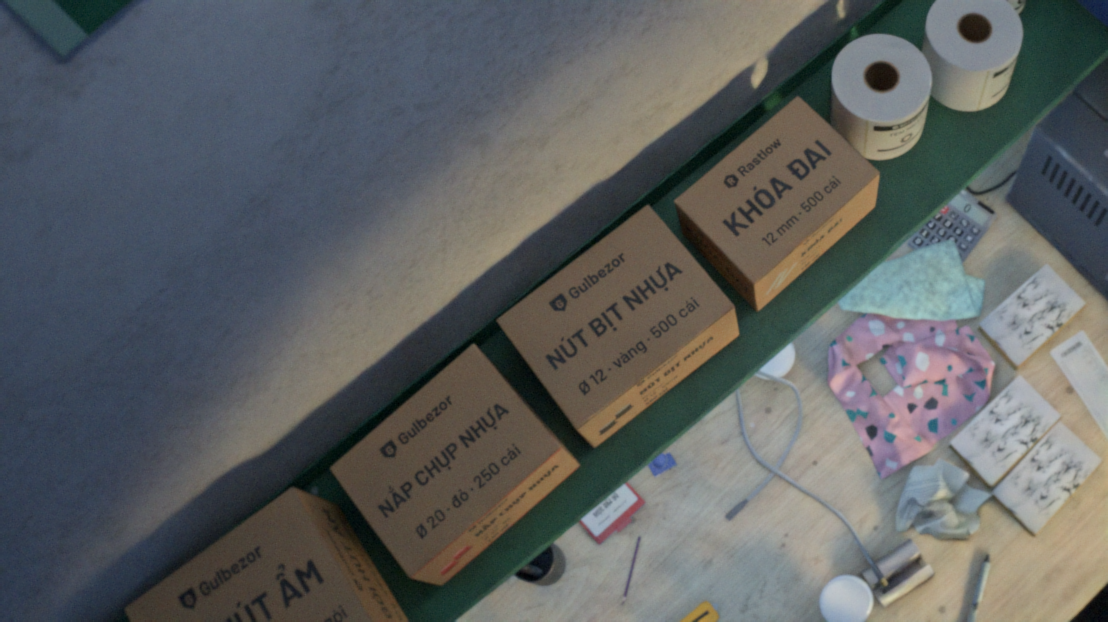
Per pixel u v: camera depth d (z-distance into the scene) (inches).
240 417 44.40
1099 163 65.98
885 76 52.81
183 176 32.12
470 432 46.99
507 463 46.19
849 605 66.30
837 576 69.74
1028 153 70.58
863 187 49.43
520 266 51.90
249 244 36.73
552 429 51.03
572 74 42.96
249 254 37.12
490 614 71.93
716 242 49.36
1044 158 69.12
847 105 51.10
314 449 51.13
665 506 73.37
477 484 45.99
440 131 39.75
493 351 53.03
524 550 48.86
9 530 38.28
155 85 28.80
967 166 53.32
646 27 44.10
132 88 28.28
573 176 49.03
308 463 51.77
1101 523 68.27
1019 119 53.92
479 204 45.31
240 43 29.97
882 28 57.18
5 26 23.97
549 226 50.95
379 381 50.63
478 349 48.52
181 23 27.93
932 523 68.72
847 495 71.85
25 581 41.57
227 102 31.26
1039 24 55.94
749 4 48.44
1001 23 51.70
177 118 30.27
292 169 35.53
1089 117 67.33
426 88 37.37
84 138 28.25
